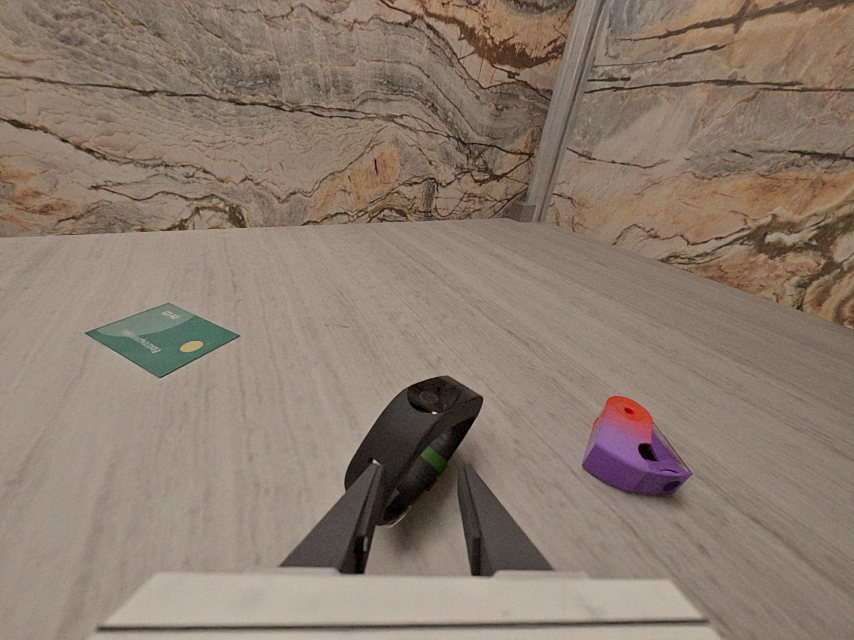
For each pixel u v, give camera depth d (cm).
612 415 17.0
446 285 34.2
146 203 37.0
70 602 10.0
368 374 20.7
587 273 42.7
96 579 10.5
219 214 41.3
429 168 53.2
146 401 16.9
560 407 19.9
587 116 57.2
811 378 26.1
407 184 52.7
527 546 6.3
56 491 12.7
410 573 11.6
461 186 58.3
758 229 41.1
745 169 41.1
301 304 27.5
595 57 54.1
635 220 53.7
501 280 37.2
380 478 9.2
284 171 42.6
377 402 18.7
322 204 47.3
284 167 42.3
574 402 20.5
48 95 29.5
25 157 30.7
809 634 11.3
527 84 54.6
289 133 40.7
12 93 28.4
